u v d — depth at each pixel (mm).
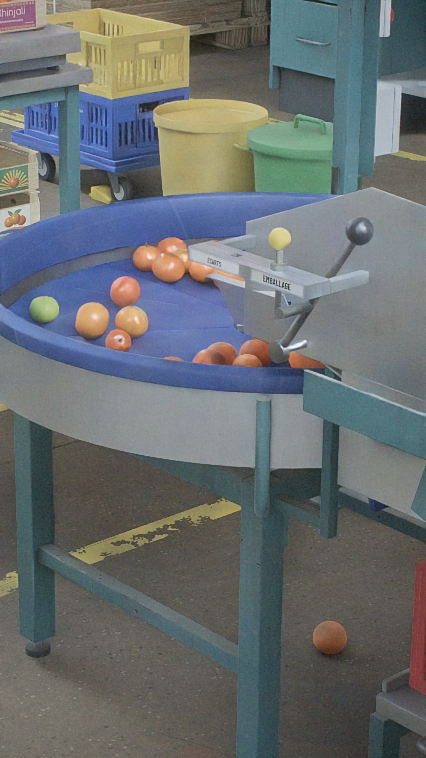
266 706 3017
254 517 2900
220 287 2909
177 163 5913
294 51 7736
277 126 5723
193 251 2594
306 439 2779
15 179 4809
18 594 3474
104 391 2833
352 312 2552
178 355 3107
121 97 6374
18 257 3397
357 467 2614
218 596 3734
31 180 4846
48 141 6637
